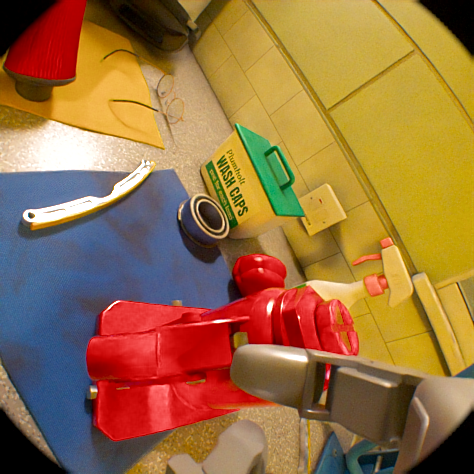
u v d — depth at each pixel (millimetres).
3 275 185
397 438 73
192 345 143
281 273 391
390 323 523
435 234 468
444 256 462
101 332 213
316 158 577
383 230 516
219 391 205
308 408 95
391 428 73
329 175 565
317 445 376
